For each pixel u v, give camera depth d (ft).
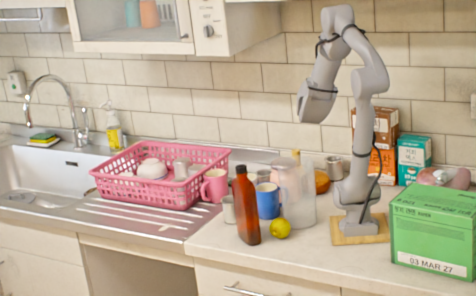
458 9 6.115
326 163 7.043
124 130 8.804
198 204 6.941
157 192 6.870
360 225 5.812
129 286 7.913
